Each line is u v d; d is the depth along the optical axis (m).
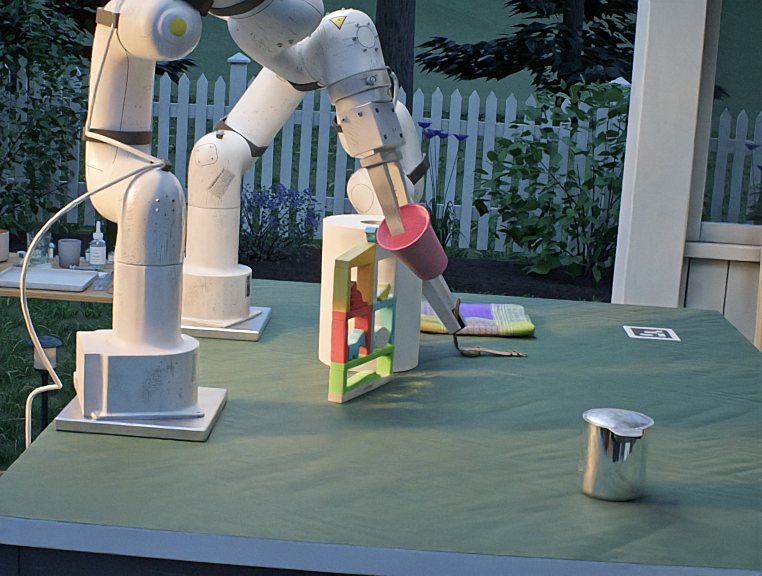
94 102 1.528
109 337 1.539
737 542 1.253
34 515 1.216
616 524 1.287
